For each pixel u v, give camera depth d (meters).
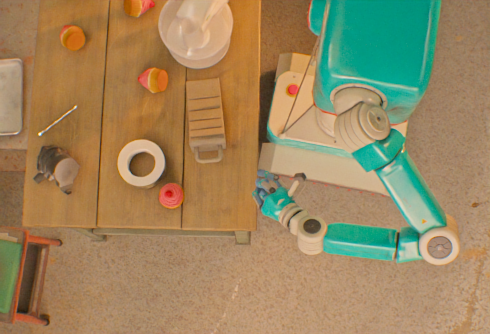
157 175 2.032
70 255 2.848
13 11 2.467
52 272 2.838
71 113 2.114
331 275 2.821
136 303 2.814
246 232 2.486
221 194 2.069
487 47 2.962
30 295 2.689
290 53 2.838
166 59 2.136
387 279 2.815
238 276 2.826
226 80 2.123
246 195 2.068
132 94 2.120
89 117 2.111
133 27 2.154
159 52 2.140
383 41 1.657
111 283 2.828
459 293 2.801
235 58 2.133
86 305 2.815
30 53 2.440
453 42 2.967
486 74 2.943
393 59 1.650
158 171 2.033
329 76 1.671
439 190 2.868
